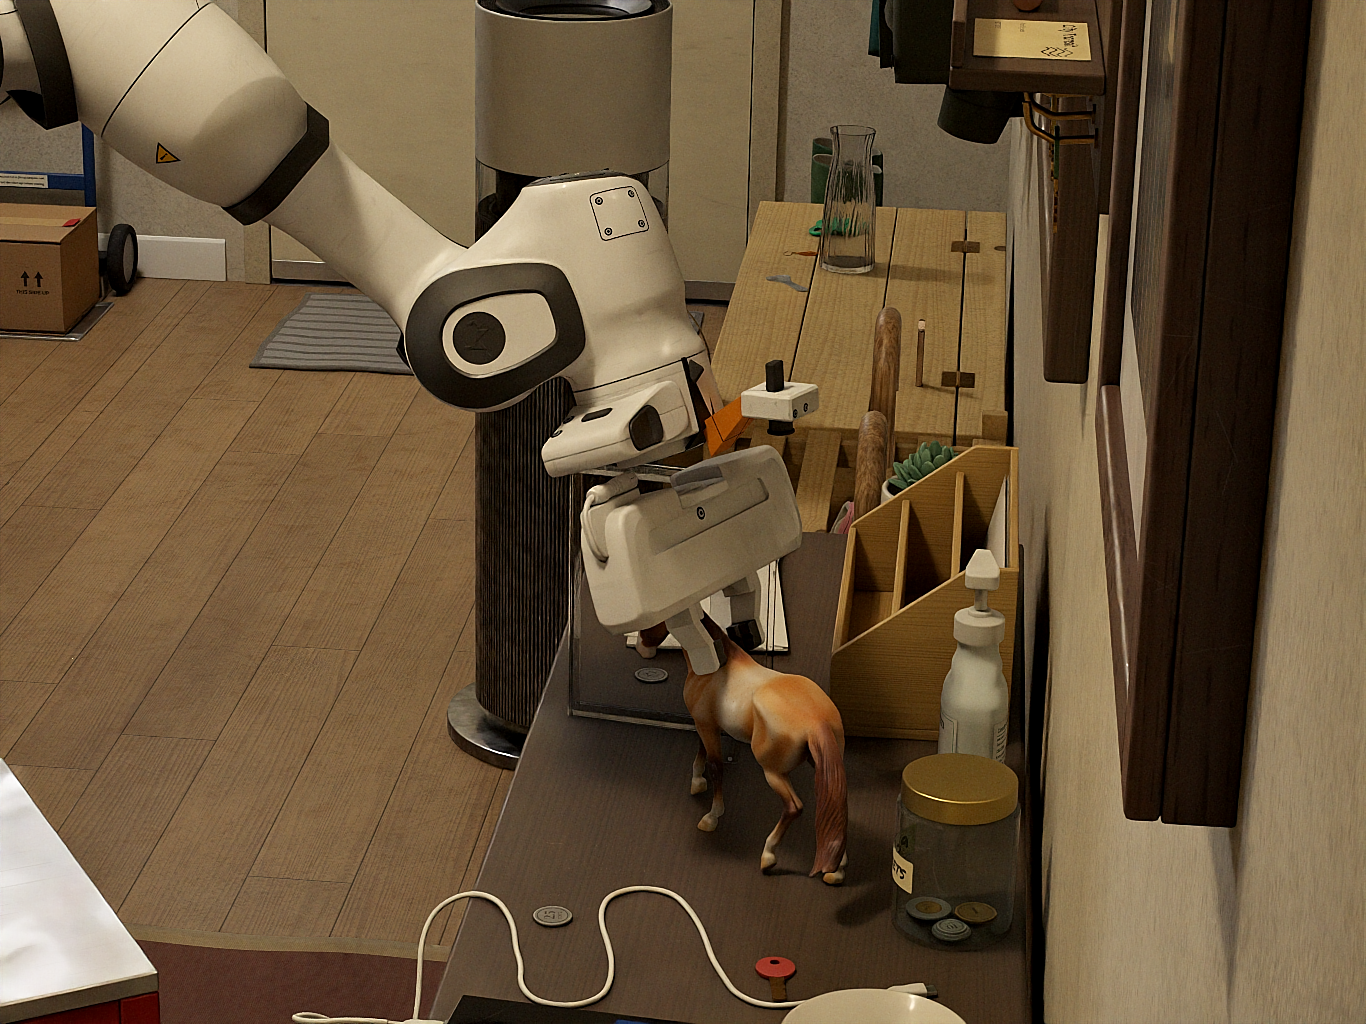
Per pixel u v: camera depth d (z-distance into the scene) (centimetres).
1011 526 219.2
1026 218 383.2
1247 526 71.9
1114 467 92.4
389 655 431.2
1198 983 82.4
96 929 215.7
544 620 392.8
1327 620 59.1
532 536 389.3
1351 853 53.8
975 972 185.1
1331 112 63.0
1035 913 211.1
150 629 438.0
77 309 571.3
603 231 191.5
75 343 562.1
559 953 186.3
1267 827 67.6
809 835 201.9
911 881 186.8
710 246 588.8
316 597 450.6
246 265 598.9
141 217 599.2
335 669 426.3
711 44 575.3
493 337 190.7
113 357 554.9
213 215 597.5
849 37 573.1
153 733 405.3
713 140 581.6
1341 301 59.6
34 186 585.8
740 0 571.9
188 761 397.5
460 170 588.6
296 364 550.9
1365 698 53.1
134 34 188.0
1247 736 73.1
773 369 190.0
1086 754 151.9
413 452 510.6
